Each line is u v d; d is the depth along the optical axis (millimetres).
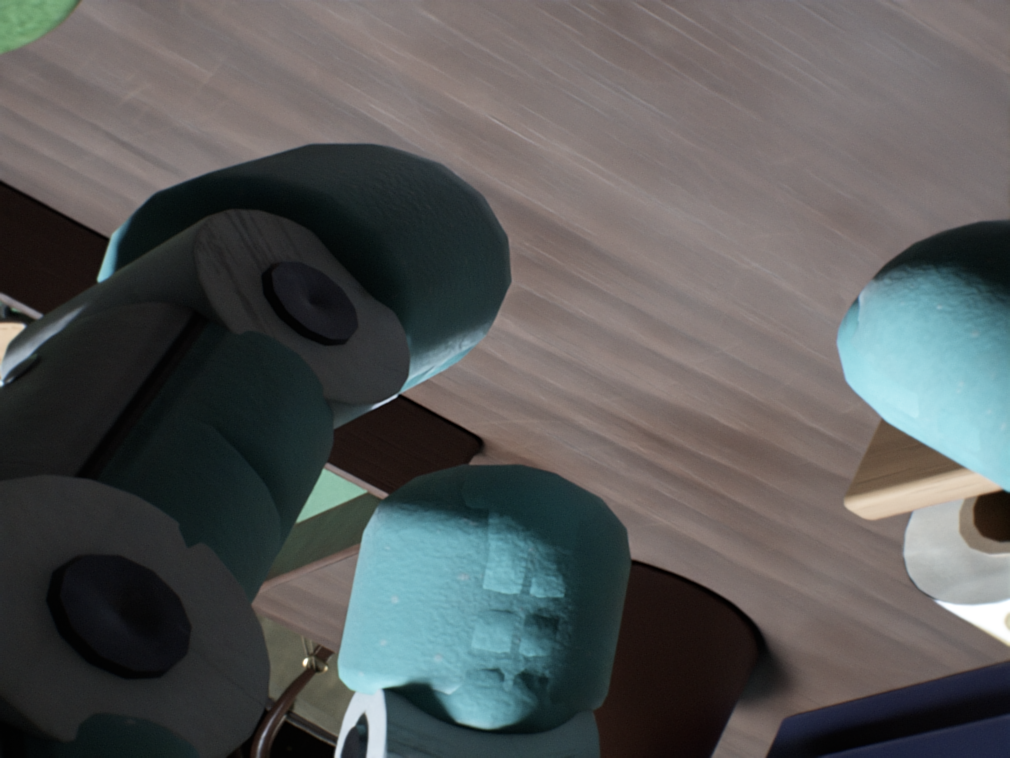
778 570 521
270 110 418
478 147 407
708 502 502
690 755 525
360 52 392
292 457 94
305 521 573
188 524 85
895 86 354
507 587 137
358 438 493
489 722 136
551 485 141
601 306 442
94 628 77
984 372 120
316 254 106
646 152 391
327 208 108
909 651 537
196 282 98
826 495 481
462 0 370
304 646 2026
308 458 96
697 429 474
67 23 414
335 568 607
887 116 361
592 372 466
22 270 469
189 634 80
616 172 400
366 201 110
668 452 487
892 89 355
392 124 409
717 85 368
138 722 76
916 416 125
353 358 103
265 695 82
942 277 123
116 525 82
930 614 516
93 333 96
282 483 93
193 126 432
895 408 126
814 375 439
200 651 81
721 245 409
